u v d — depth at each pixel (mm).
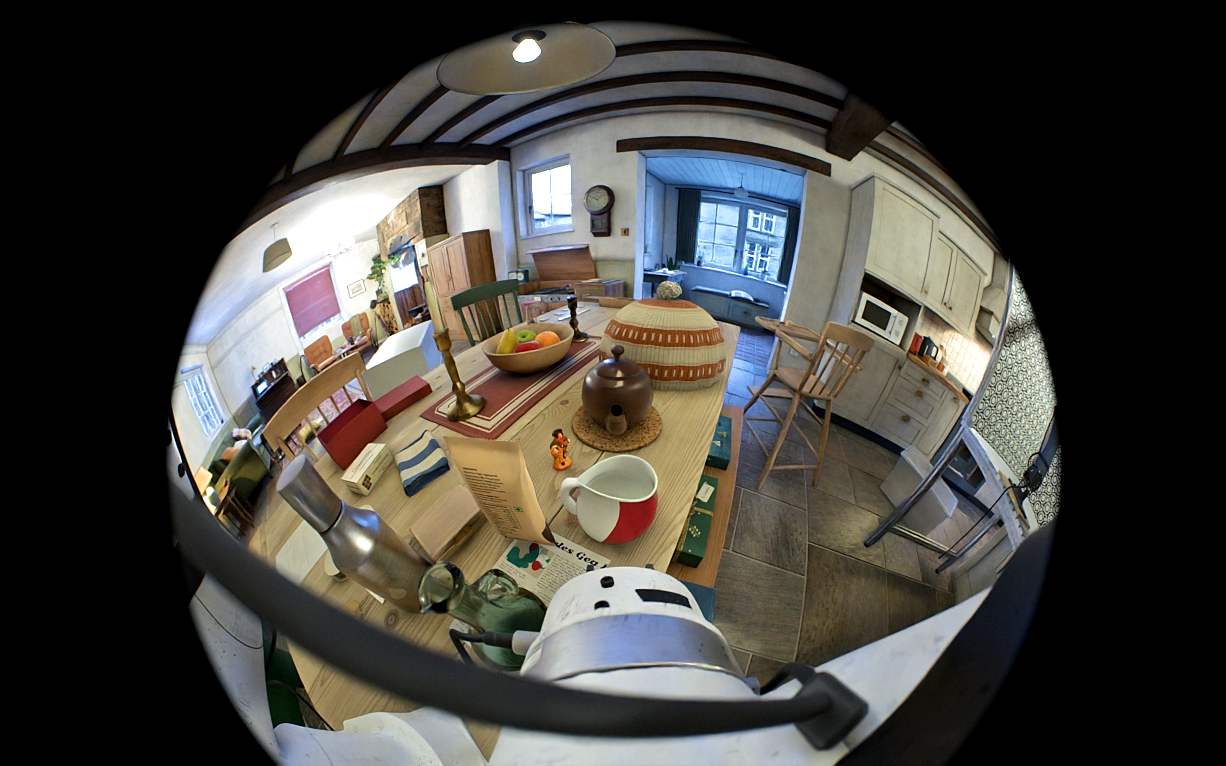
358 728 81
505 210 2004
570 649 58
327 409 2258
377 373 918
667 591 102
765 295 3422
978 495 943
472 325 3017
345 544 150
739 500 1298
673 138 1052
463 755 119
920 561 878
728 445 844
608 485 355
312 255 1448
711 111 679
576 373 642
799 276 1569
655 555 313
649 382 416
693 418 508
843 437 1707
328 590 229
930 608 651
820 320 1725
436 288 2768
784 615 868
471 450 202
